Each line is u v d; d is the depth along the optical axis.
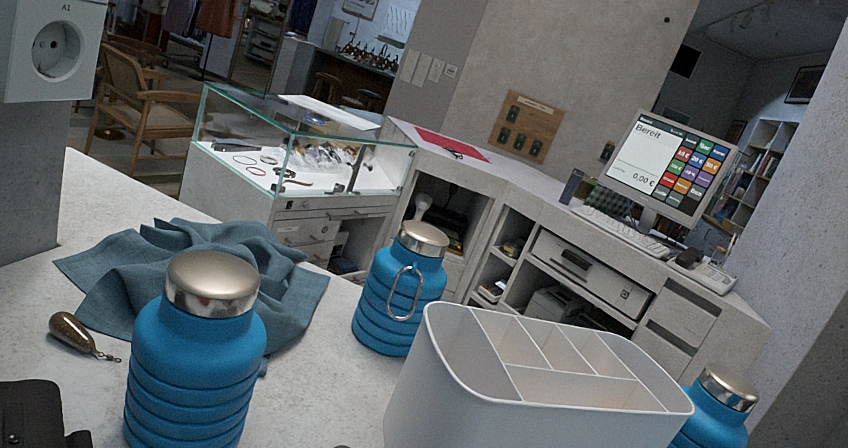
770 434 1.032
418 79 3.352
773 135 5.577
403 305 0.419
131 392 0.249
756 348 1.148
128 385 0.252
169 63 6.391
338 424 0.340
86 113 3.429
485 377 0.316
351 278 1.726
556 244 1.571
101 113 3.551
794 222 1.205
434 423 0.282
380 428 0.351
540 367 0.331
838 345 0.951
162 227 0.479
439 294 0.434
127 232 0.423
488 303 1.757
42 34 0.287
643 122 1.578
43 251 0.386
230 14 5.846
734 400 0.351
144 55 3.382
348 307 0.492
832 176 1.107
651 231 1.809
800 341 1.007
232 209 1.353
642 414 0.306
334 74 6.192
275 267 0.447
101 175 0.554
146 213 0.514
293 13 7.989
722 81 7.108
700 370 1.242
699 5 5.710
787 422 1.017
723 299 1.217
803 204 1.193
